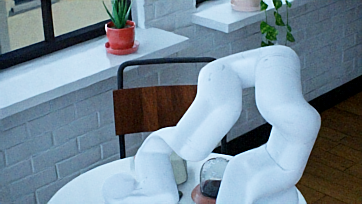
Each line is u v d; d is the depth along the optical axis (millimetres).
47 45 3231
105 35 3409
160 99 3025
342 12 4460
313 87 4446
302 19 4213
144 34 3402
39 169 3267
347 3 4461
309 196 3745
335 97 4600
